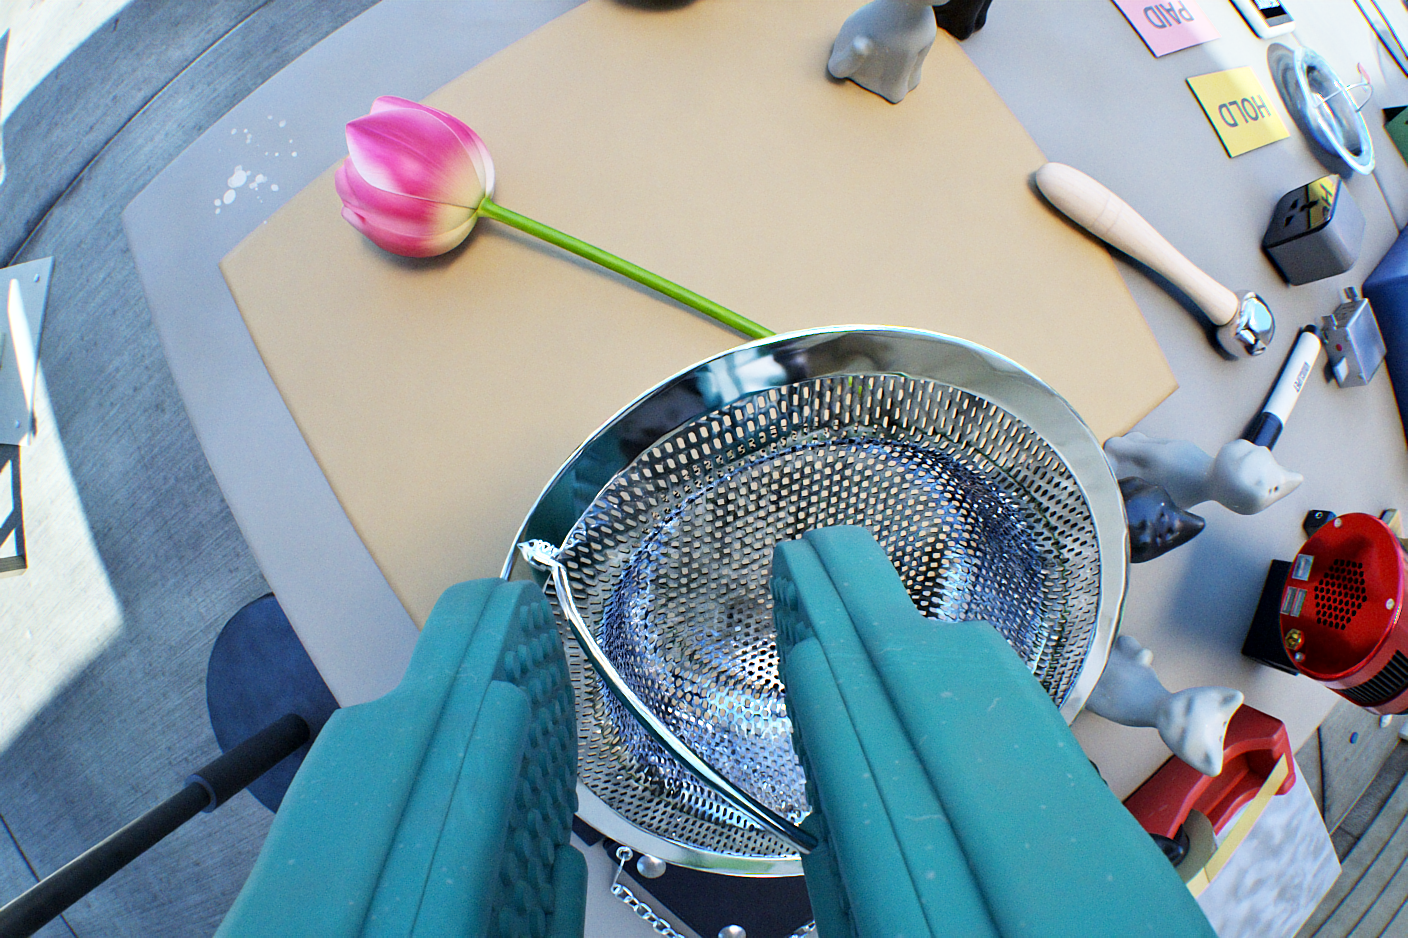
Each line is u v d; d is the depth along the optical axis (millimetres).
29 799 1113
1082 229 302
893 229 304
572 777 75
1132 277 303
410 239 265
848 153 303
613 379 309
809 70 301
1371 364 271
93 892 1120
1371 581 170
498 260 308
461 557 314
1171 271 282
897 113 301
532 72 303
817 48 300
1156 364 304
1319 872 397
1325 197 239
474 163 263
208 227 309
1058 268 303
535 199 306
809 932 317
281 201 308
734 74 301
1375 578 168
